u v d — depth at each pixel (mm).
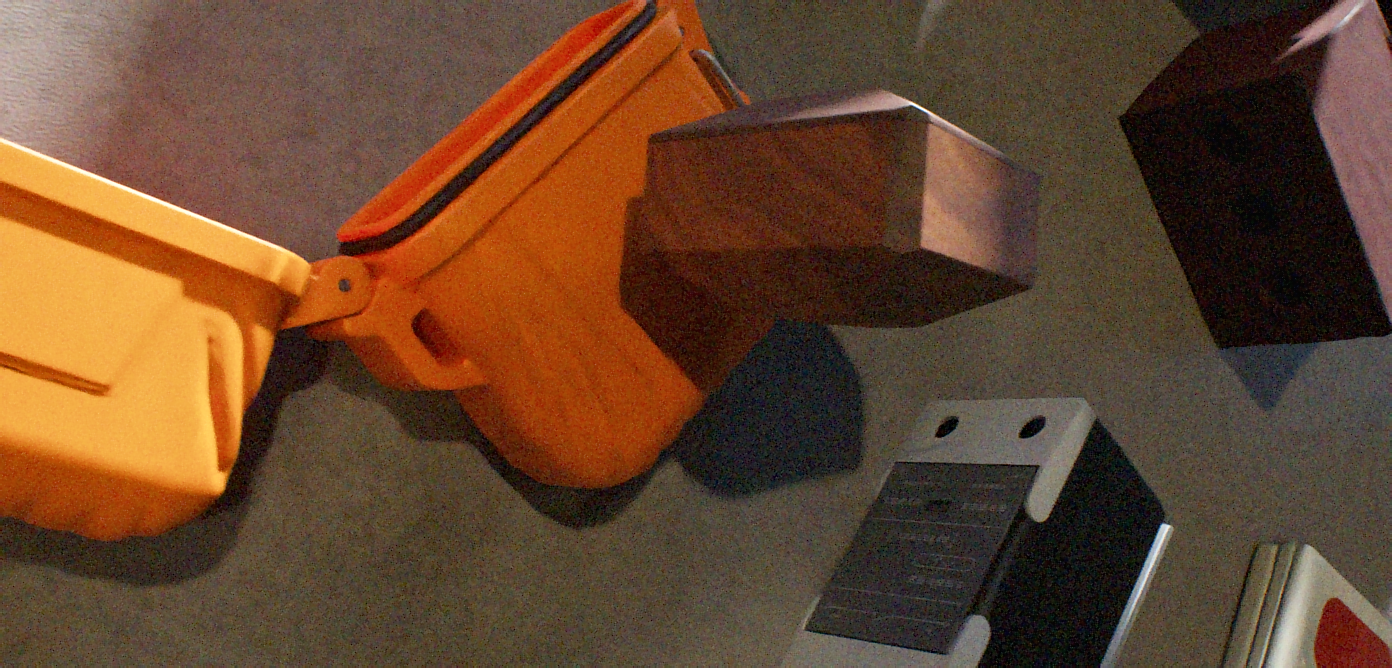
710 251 212
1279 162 351
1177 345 386
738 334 257
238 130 234
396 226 222
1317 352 428
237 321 200
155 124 226
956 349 334
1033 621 277
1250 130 352
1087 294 364
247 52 236
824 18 316
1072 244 362
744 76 301
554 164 233
